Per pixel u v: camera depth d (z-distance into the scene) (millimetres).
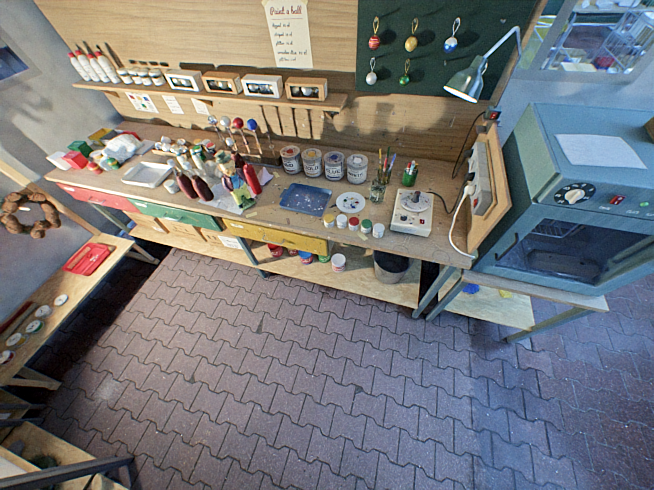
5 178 1531
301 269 1821
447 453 1335
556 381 1500
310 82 1220
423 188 1323
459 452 1334
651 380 1476
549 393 1467
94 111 1899
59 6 1382
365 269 1791
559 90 1150
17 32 1460
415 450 1349
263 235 1321
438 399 1480
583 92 1131
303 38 1159
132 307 1952
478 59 760
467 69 777
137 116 1904
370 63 1152
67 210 1767
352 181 1363
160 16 1268
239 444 1408
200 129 1820
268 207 1304
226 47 1296
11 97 1486
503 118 1310
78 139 1836
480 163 1025
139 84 1542
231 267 2121
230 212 1299
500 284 1142
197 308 1916
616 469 1261
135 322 1877
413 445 1362
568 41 4735
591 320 1698
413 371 1575
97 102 1904
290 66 1278
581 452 1307
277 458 1363
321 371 1605
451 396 1486
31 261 1731
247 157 1522
